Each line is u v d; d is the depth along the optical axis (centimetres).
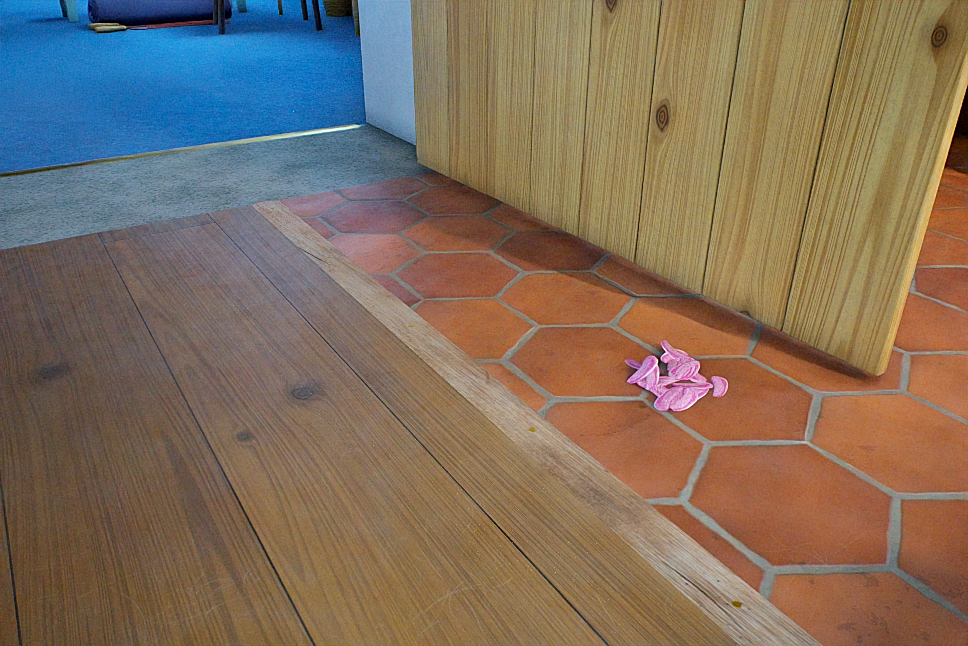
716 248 95.0
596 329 93.1
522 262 111.2
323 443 73.0
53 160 157.8
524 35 114.8
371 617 54.9
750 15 82.7
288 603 56.0
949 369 84.9
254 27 346.8
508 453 71.6
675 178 97.5
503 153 127.1
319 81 233.2
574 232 117.1
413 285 104.3
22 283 104.9
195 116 192.5
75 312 97.2
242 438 73.7
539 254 113.8
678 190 97.6
